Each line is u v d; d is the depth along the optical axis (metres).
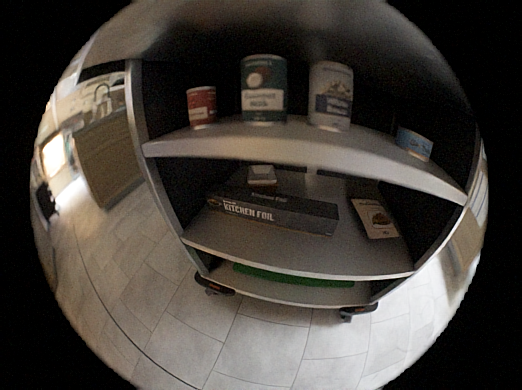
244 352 0.294
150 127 0.190
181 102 0.242
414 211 0.230
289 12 0.059
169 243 0.719
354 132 0.207
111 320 0.208
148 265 0.573
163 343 0.253
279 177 0.532
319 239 0.296
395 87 0.181
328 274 0.224
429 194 0.173
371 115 0.352
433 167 0.108
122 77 1.422
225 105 0.414
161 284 0.501
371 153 0.105
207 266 0.453
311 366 0.213
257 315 0.434
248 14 0.066
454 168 0.077
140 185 1.313
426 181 0.084
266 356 0.279
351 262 0.236
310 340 0.319
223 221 0.351
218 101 0.372
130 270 0.514
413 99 0.176
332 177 0.532
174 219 0.282
